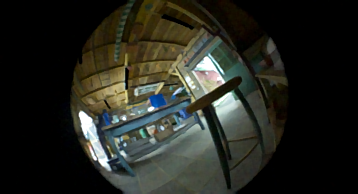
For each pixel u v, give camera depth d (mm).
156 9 980
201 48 2502
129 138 3992
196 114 1703
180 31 2107
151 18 1198
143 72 3205
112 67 1807
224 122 1322
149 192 290
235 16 184
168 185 395
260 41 349
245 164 266
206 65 4185
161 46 2417
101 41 842
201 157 701
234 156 427
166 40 2254
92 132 2082
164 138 1387
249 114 270
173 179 477
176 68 3763
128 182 419
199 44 2416
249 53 603
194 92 3482
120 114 4250
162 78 4802
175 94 7591
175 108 1520
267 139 272
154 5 832
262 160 162
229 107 2090
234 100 2464
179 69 3762
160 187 374
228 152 421
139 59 2411
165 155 1165
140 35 1544
